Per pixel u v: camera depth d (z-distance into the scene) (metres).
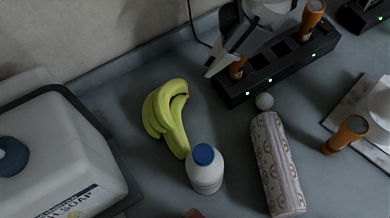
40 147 0.448
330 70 0.787
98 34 0.678
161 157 0.710
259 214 0.646
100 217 0.653
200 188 0.601
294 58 0.733
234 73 0.692
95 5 0.613
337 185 0.663
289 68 0.740
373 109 0.644
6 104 0.466
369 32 0.832
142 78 0.805
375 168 0.675
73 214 0.558
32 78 0.501
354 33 0.833
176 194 0.672
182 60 0.823
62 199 0.476
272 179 0.581
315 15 0.659
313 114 0.737
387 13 0.805
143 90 0.789
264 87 0.752
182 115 0.753
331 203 0.648
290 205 0.549
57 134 0.456
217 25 0.865
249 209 0.651
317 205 0.648
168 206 0.662
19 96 0.487
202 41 0.847
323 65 0.794
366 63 0.791
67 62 0.695
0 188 0.425
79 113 0.574
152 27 0.753
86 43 0.680
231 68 0.682
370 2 0.773
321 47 0.744
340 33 0.835
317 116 0.734
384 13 0.791
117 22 0.679
